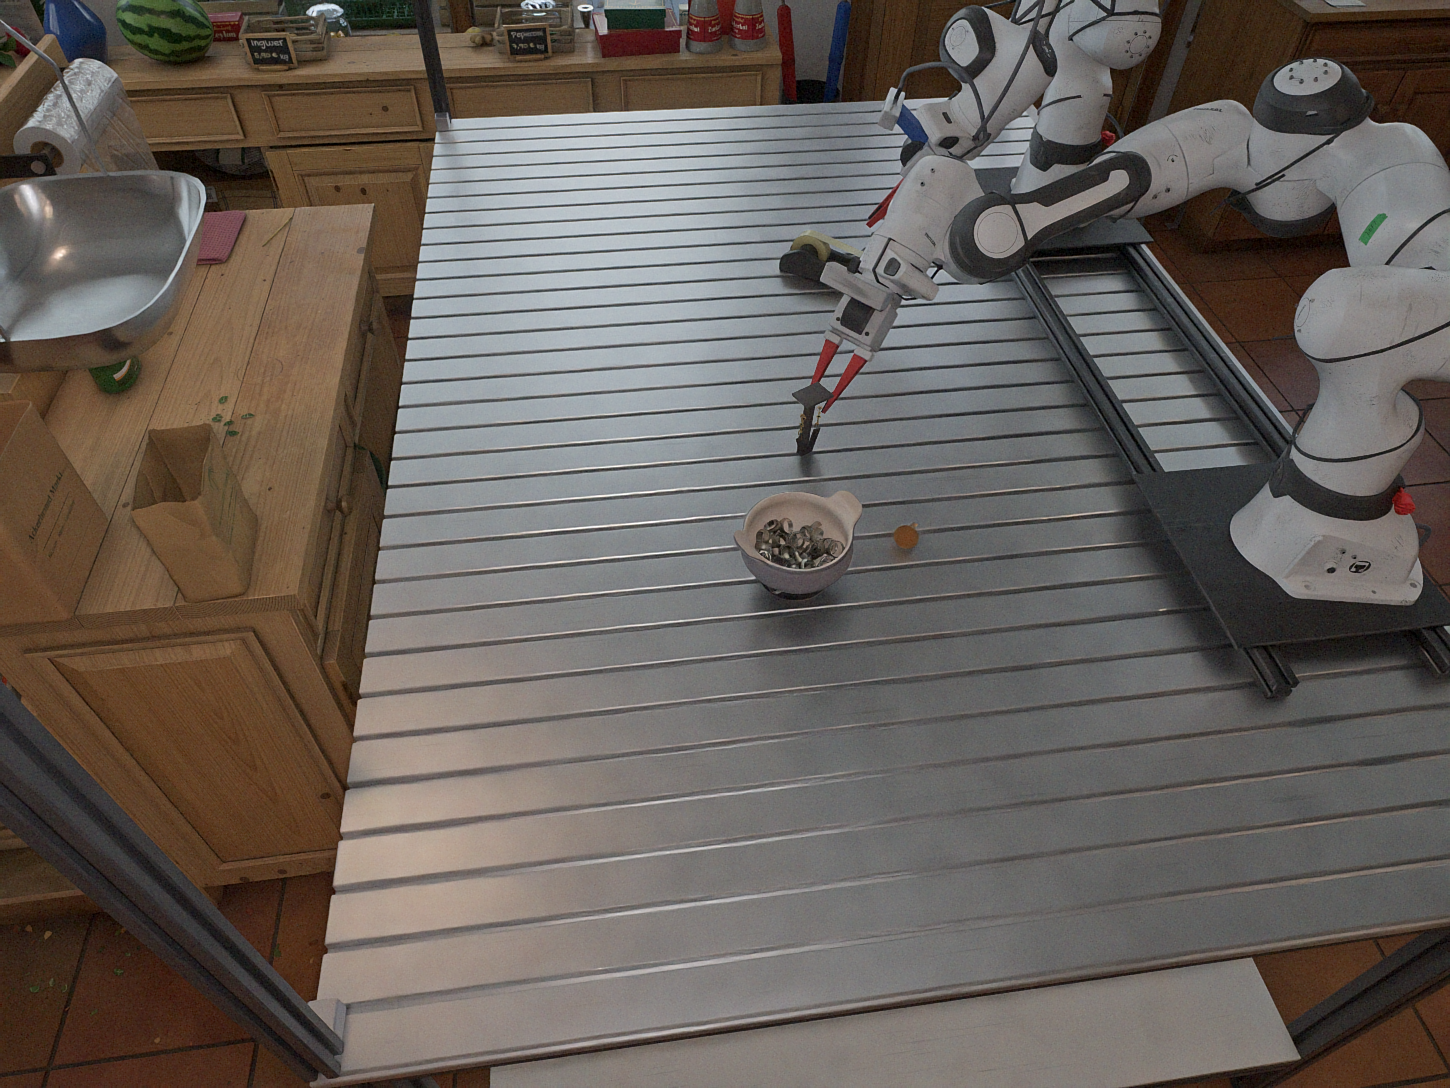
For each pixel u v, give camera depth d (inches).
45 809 18.66
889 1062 55.96
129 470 51.57
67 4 93.52
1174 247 134.31
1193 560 48.16
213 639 48.52
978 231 46.25
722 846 39.67
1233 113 47.72
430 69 78.62
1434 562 95.46
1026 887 38.25
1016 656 45.79
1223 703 44.21
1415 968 47.87
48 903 68.02
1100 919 37.44
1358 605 46.40
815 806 40.43
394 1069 33.93
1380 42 113.30
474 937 36.57
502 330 62.48
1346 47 113.16
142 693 50.74
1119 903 38.36
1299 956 69.52
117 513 49.42
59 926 69.43
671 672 44.84
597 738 42.43
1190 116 48.07
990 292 66.39
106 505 49.79
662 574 48.83
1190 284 128.31
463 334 62.22
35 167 51.70
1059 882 38.41
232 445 53.00
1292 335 41.34
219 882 67.66
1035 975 36.17
